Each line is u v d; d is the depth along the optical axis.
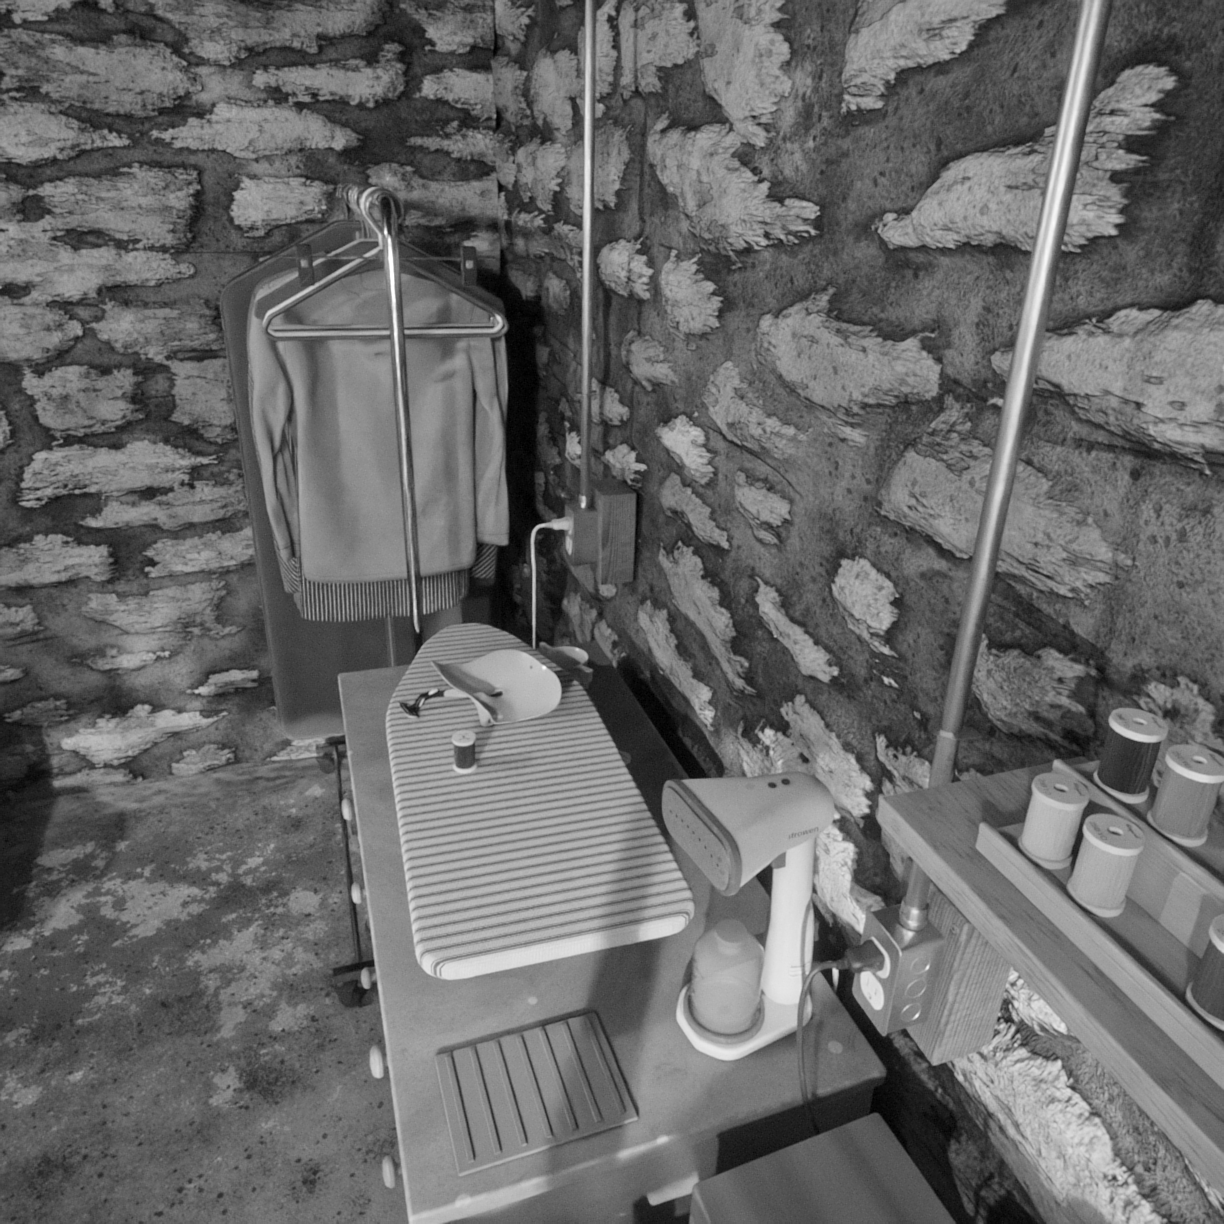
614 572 1.708
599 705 1.569
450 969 0.922
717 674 1.431
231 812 2.615
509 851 1.074
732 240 1.187
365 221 1.866
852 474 1.018
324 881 2.377
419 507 1.967
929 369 0.882
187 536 2.499
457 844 1.082
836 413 1.004
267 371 1.759
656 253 1.485
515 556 2.728
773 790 0.877
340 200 2.316
